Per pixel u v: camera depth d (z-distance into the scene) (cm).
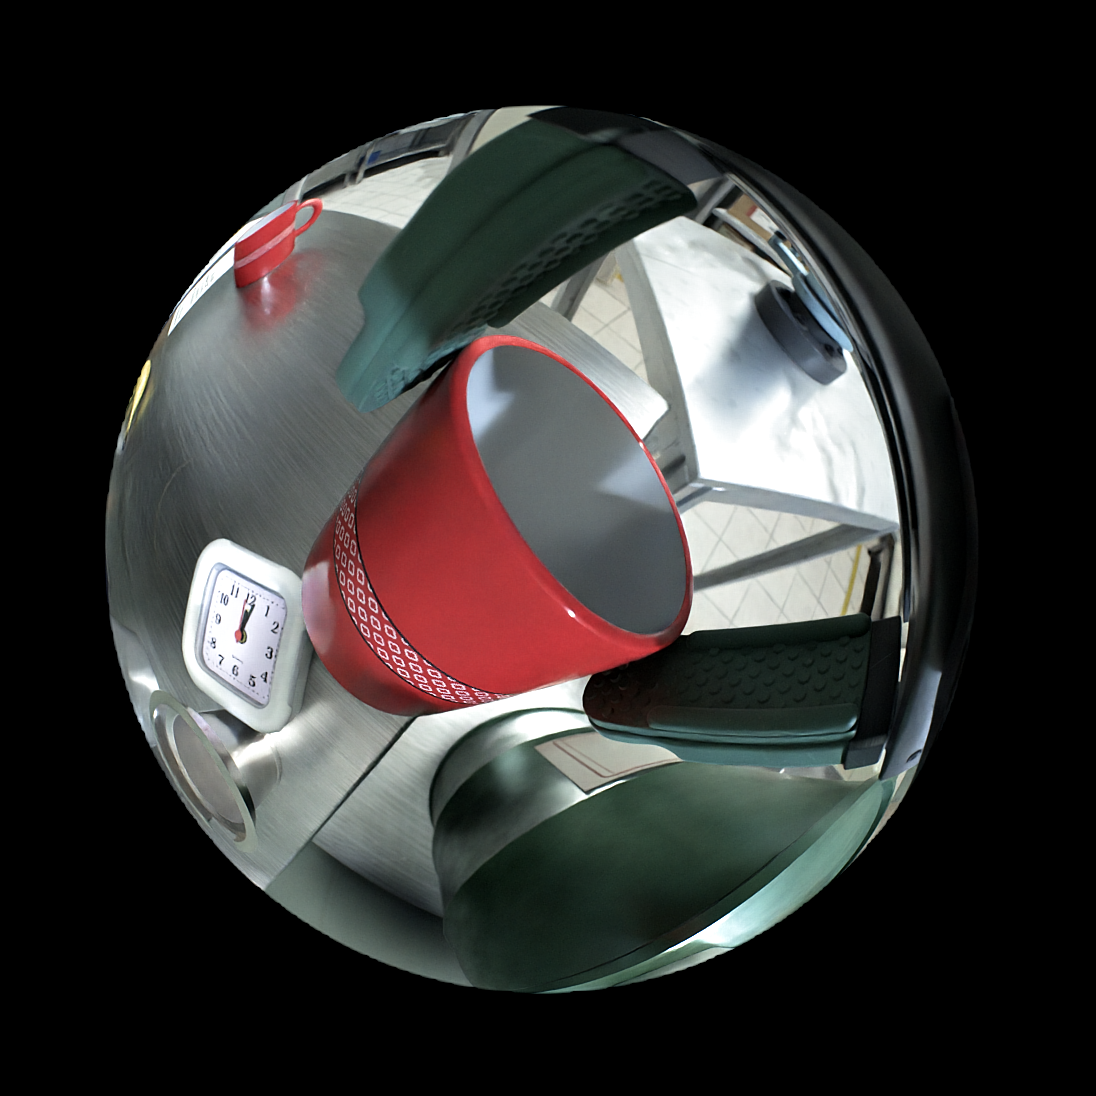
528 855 15.6
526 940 8.5
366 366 5.8
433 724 44.8
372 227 25.8
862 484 36.9
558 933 8.4
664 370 33.0
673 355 31.1
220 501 18.4
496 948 8.6
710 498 33.8
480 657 7.8
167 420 17.1
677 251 37.1
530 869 14.2
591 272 56.6
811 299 29.5
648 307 34.6
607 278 144.5
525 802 21.7
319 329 22.4
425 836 40.5
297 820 15.5
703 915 5.9
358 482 9.2
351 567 8.6
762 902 6.6
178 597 16.1
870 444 40.7
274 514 19.5
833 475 34.6
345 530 8.9
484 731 43.0
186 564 16.8
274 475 19.9
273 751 15.8
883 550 146.8
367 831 38.4
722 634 8.6
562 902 10.6
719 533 133.9
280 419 20.5
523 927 9.7
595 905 9.6
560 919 9.4
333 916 18.6
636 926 7.2
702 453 29.1
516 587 6.3
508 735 37.7
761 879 6.3
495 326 6.8
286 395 20.9
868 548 165.1
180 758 8.3
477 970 6.8
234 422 19.5
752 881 6.5
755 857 8.1
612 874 11.3
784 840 8.2
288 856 13.9
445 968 17.8
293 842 14.7
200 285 18.1
